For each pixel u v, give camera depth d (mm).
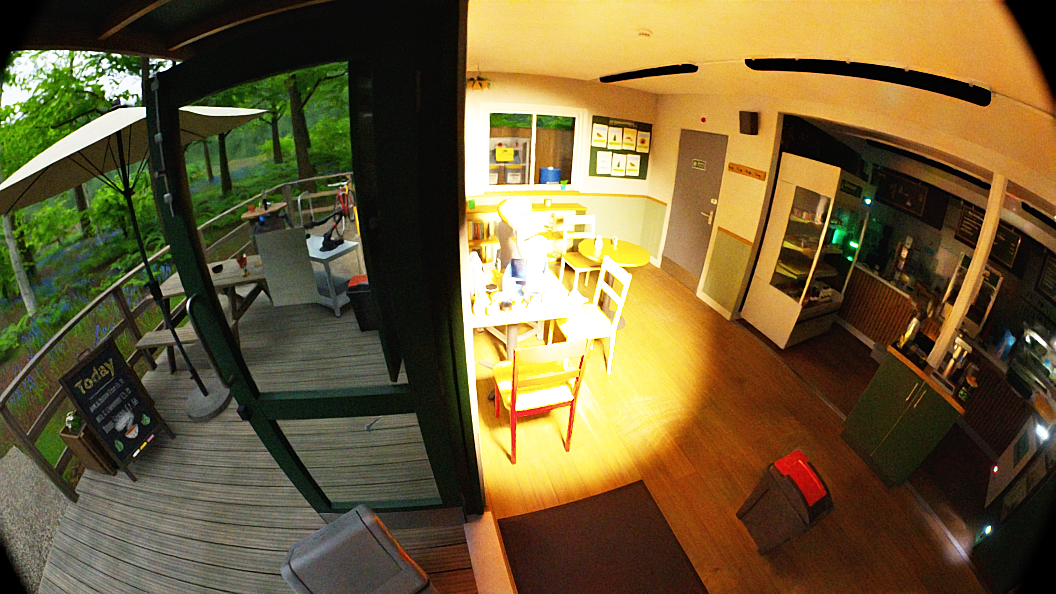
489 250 4417
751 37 1119
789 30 861
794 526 1017
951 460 1137
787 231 2807
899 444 1223
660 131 4013
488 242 4058
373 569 689
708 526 1428
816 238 2766
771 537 1162
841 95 1347
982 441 1010
